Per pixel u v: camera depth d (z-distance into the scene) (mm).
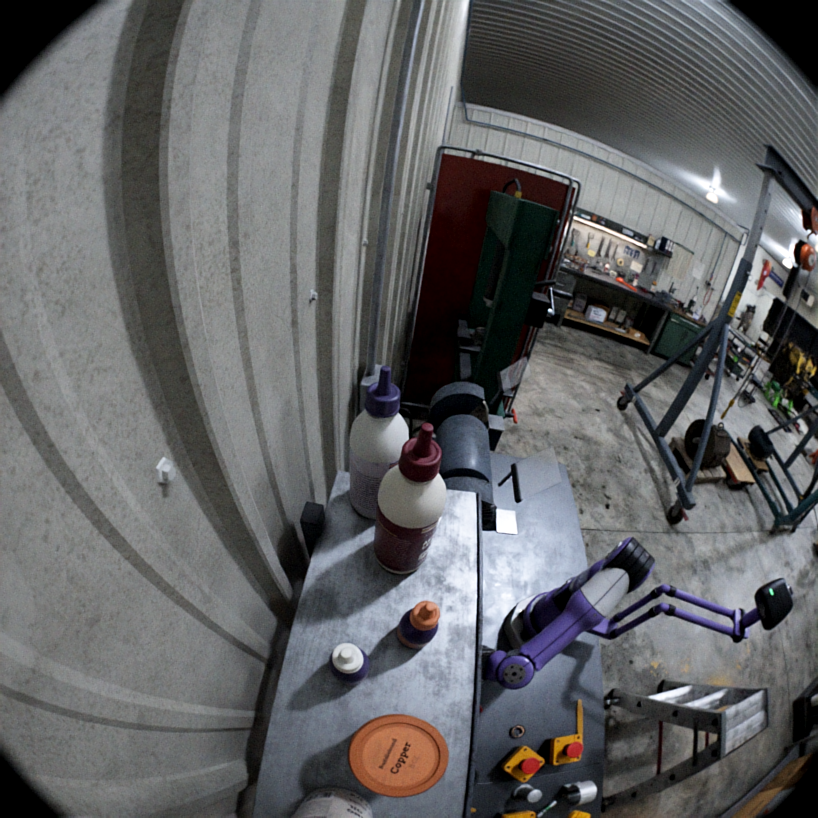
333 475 581
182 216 101
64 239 57
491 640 660
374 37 223
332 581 353
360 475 369
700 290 4156
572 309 4680
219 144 118
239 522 228
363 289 607
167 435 151
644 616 492
